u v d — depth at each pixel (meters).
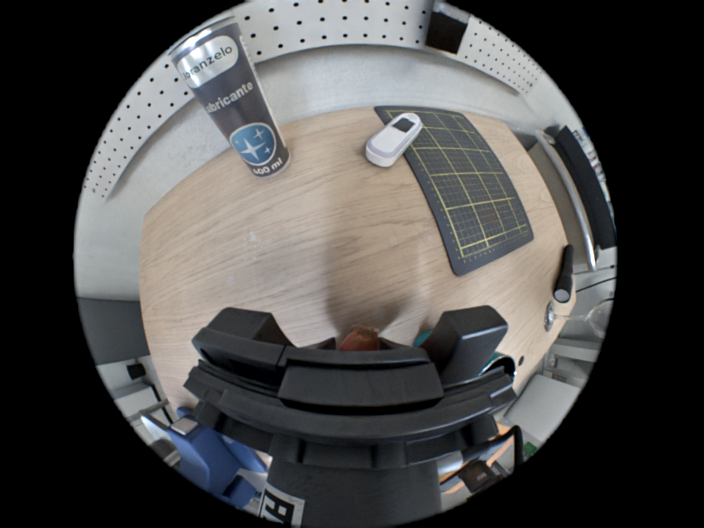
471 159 0.187
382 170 0.184
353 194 0.178
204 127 0.144
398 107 0.209
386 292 0.158
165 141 0.116
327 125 0.202
